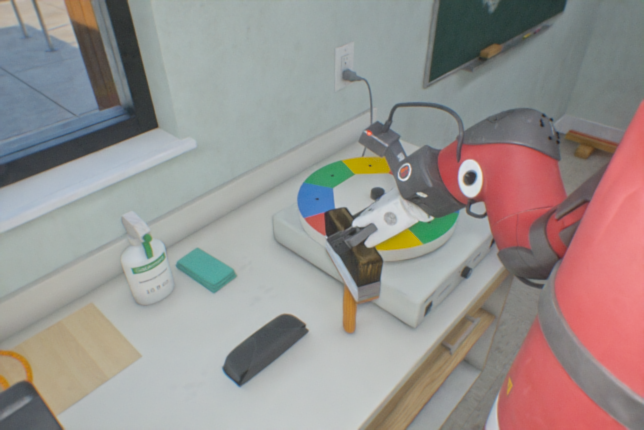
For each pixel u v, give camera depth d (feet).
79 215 3.084
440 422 5.210
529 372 0.774
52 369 2.809
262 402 2.626
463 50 6.006
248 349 2.757
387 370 2.780
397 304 2.986
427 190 1.948
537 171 1.663
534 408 0.759
